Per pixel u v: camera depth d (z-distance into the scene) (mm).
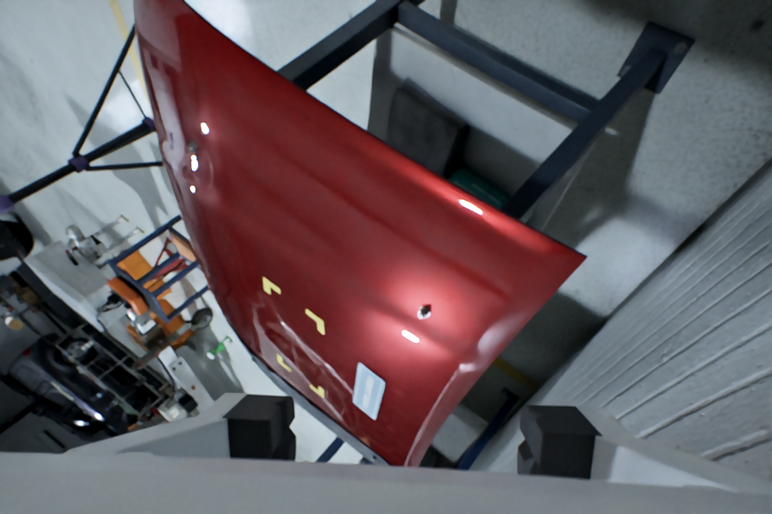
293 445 107
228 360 5426
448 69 1099
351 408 1251
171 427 85
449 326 757
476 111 1120
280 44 1738
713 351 577
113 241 4958
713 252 959
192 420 89
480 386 2406
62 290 3131
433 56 1102
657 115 1162
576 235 1486
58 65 2988
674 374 638
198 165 924
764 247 702
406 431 1127
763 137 1084
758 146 1098
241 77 710
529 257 602
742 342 525
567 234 1502
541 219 1199
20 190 1836
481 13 1251
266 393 5369
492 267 637
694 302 809
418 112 1169
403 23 1119
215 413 92
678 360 664
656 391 652
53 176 1884
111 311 3354
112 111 2945
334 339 1014
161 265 3283
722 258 862
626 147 1243
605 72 1168
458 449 2558
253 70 695
